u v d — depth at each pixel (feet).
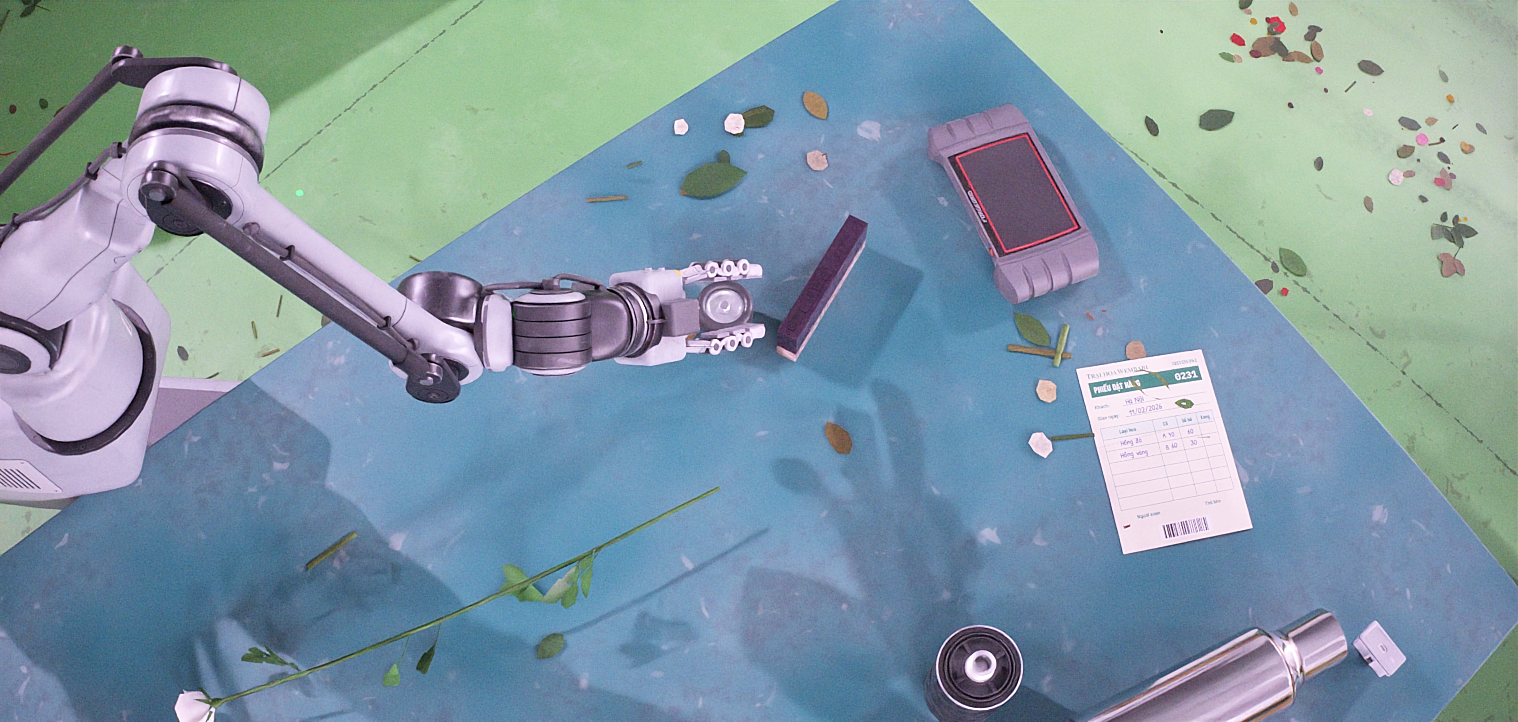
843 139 5.321
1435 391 7.633
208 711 4.277
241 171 3.002
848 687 4.449
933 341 4.964
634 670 4.476
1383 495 4.696
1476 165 8.312
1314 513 4.674
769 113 5.367
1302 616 4.330
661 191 5.227
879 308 5.019
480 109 8.460
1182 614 4.532
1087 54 8.626
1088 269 4.971
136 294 4.510
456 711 4.414
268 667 4.466
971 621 4.537
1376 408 7.592
